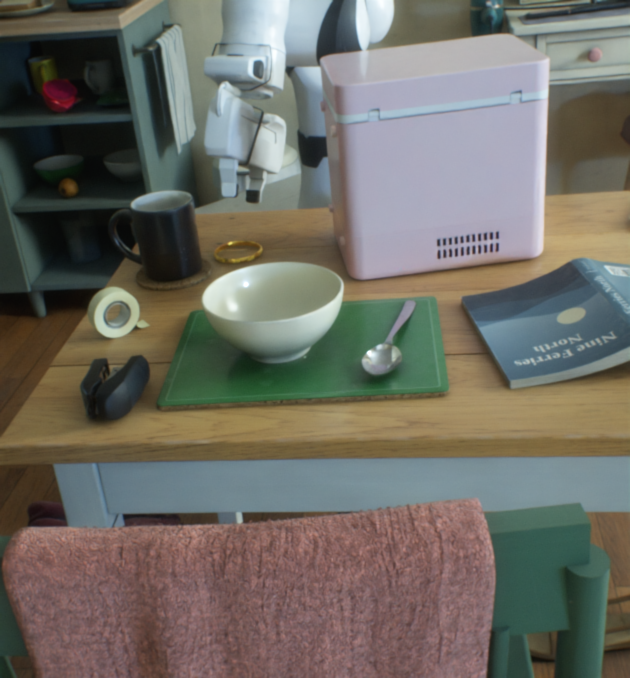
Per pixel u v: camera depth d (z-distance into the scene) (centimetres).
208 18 296.2
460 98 108.2
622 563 176.7
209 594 53.9
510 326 101.5
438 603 53.4
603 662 157.2
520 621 56.2
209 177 320.3
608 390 90.7
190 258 121.1
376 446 87.4
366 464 93.4
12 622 57.6
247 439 88.8
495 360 97.0
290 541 52.7
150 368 102.7
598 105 296.5
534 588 55.1
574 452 85.4
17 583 54.4
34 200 279.9
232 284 105.0
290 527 53.2
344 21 127.3
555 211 132.4
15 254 280.9
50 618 55.6
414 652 55.0
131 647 56.7
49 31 247.3
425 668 55.5
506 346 97.9
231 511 97.9
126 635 56.3
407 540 52.4
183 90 283.9
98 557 53.7
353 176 111.2
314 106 161.4
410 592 52.9
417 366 96.6
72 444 91.0
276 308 106.4
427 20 289.9
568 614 56.2
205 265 125.3
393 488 94.4
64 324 288.7
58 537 54.9
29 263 287.1
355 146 109.5
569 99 296.5
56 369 104.5
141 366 97.1
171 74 271.2
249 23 123.0
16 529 201.9
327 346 102.2
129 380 94.3
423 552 52.2
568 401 89.6
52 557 54.0
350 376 96.1
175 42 276.8
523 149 111.7
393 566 52.3
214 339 106.1
